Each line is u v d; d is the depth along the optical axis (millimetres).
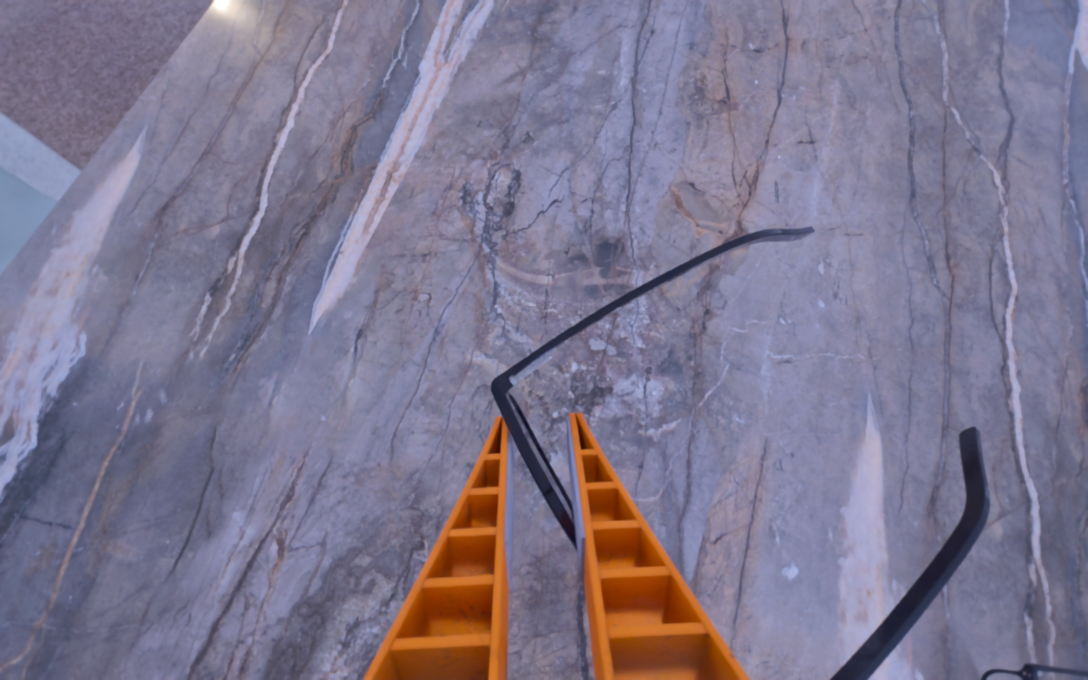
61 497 269
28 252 309
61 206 318
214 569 262
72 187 323
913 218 343
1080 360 318
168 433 281
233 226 320
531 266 320
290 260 314
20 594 255
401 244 321
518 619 261
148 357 293
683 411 297
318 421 286
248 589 260
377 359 298
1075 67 390
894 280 329
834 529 281
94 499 269
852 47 386
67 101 1341
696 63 375
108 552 262
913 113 370
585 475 162
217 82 351
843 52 384
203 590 259
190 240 315
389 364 298
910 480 291
